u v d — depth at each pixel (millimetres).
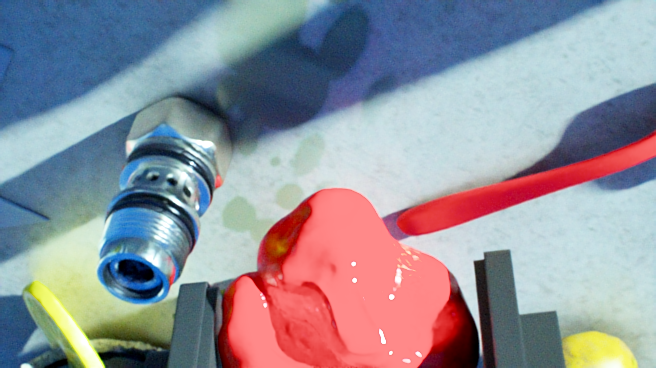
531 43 458
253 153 511
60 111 514
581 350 525
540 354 272
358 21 463
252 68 483
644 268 516
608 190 494
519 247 519
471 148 492
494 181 500
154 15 477
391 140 496
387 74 477
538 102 473
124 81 499
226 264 553
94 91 505
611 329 540
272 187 521
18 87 510
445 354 275
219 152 495
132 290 472
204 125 493
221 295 294
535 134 483
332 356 280
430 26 461
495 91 474
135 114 509
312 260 276
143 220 464
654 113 468
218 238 544
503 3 450
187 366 270
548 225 510
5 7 486
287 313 283
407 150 498
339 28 466
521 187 488
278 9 465
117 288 471
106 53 492
